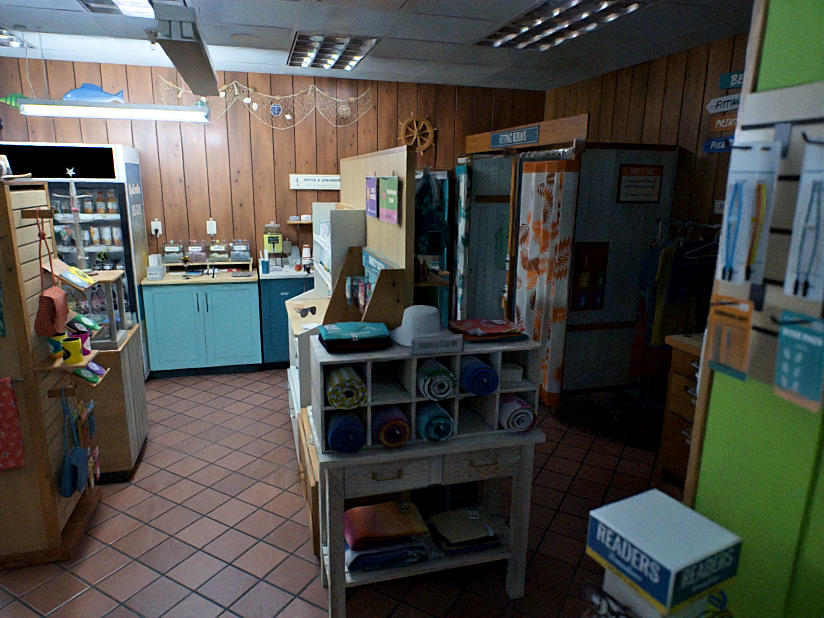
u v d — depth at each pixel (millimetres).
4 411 2318
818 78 751
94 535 2765
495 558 2323
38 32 3749
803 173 696
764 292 826
